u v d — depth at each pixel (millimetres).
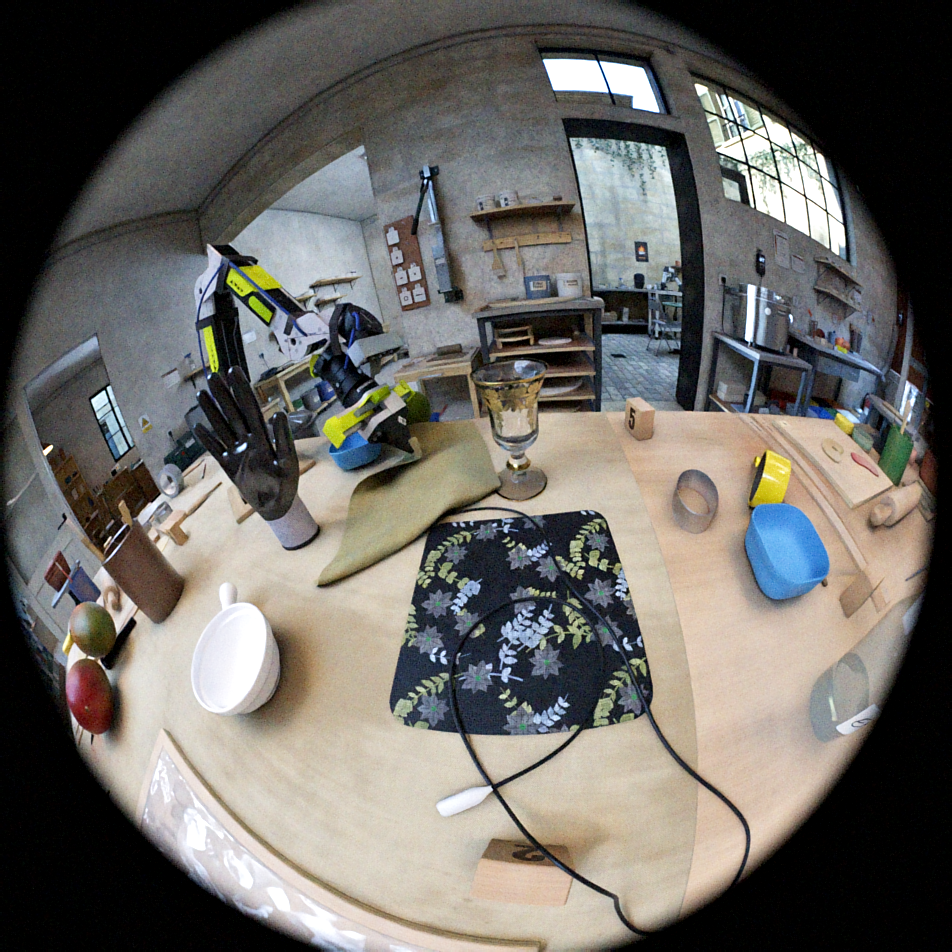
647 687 141
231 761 105
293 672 194
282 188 1412
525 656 190
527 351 1401
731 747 74
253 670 186
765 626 129
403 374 1713
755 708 85
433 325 1929
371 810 100
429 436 492
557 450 410
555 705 153
